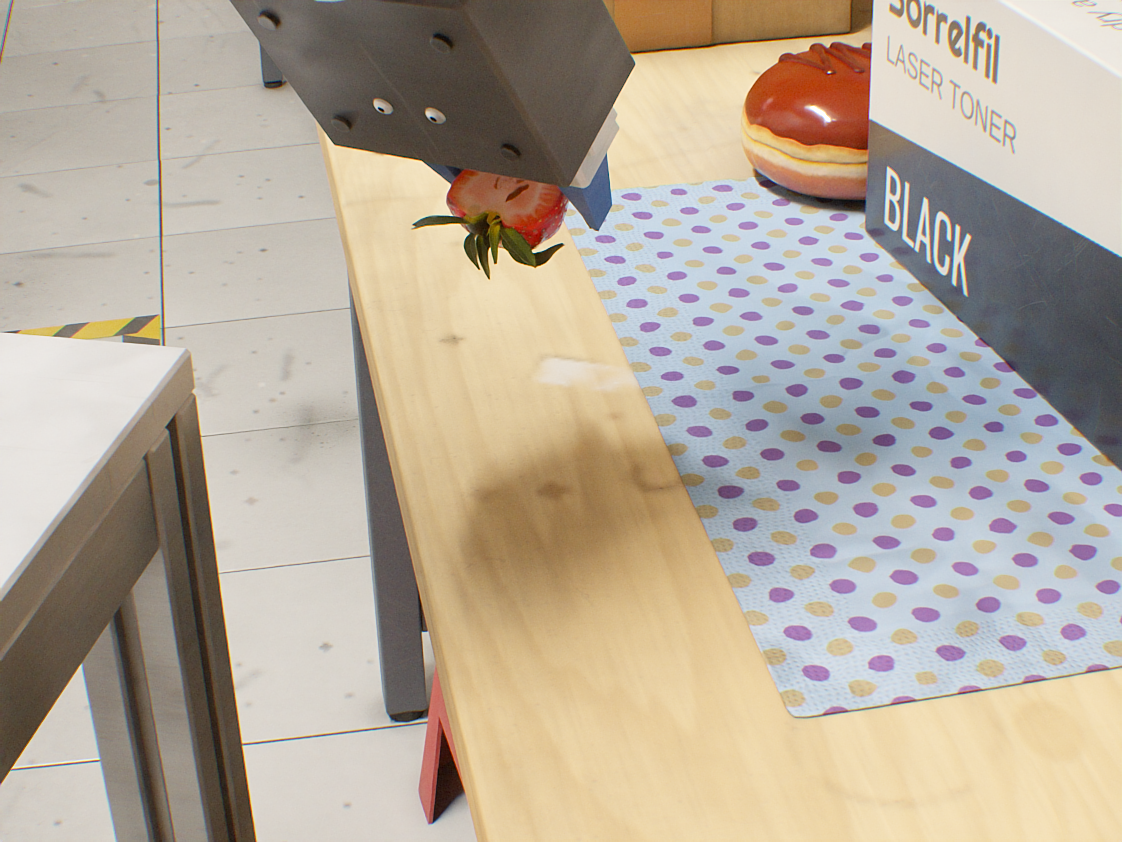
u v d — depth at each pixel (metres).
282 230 2.944
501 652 0.560
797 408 0.671
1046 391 0.669
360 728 1.937
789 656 0.553
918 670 0.545
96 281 2.815
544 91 0.534
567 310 0.740
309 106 0.582
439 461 0.649
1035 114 0.643
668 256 0.776
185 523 0.677
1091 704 0.530
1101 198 0.613
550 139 0.541
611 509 0.622
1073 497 0.619
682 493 0.629
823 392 0.680
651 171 0.850
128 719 0.695
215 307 2.732
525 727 0.530
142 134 3.299
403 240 0.796
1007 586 0.578
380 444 1.789
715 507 0.620
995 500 0.619
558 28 0.533
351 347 2.620
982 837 0.486
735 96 0.925
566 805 0.502
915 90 0.724
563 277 0.764
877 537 0.603
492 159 0.559
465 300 0.749
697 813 0.498
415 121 0.560
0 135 3.324
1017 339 0.682
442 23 0.506
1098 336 0.629
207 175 3.135
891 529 0.606
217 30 3.751
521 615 0.575
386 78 0.546
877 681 0.541
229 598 2.131
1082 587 0.576
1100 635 0.555
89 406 0.628
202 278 2.812
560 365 0.703
